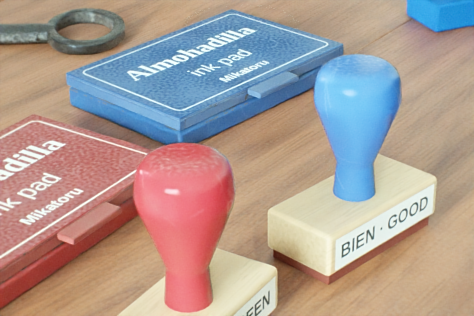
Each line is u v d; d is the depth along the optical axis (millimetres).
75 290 374
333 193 388
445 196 425
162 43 517
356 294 370
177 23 580
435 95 502
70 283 377
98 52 544
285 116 485
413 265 385
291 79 483
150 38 563
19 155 424
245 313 337
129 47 553
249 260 353
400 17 584
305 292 371
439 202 421
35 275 374
